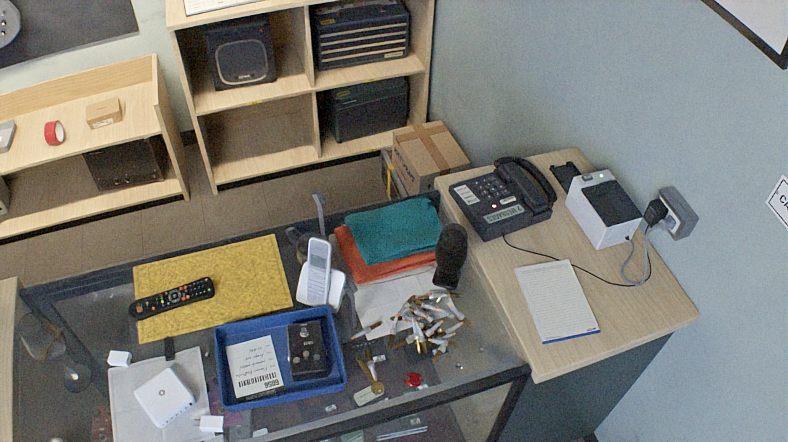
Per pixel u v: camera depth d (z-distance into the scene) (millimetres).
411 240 1389
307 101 2750
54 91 2467
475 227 1432
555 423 1658
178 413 1089
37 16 2167
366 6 2476
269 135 2959
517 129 2027
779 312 1049
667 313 1299
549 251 1411
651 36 1243
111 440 1261
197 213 2705
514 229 1430
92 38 2356
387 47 2618
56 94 2483
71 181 2716
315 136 2755
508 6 1854
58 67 2402
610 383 1545
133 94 2567
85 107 2505
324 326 1252
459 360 1747
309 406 1610
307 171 2907
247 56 2401
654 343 1419
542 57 1739
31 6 2121
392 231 1406
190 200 2758
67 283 1305
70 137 2367
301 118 3052
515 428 1543
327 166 2927
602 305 1311
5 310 1233
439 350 1213
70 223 2605
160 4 2384
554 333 1252
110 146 2490
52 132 2259
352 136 2920
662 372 1500
